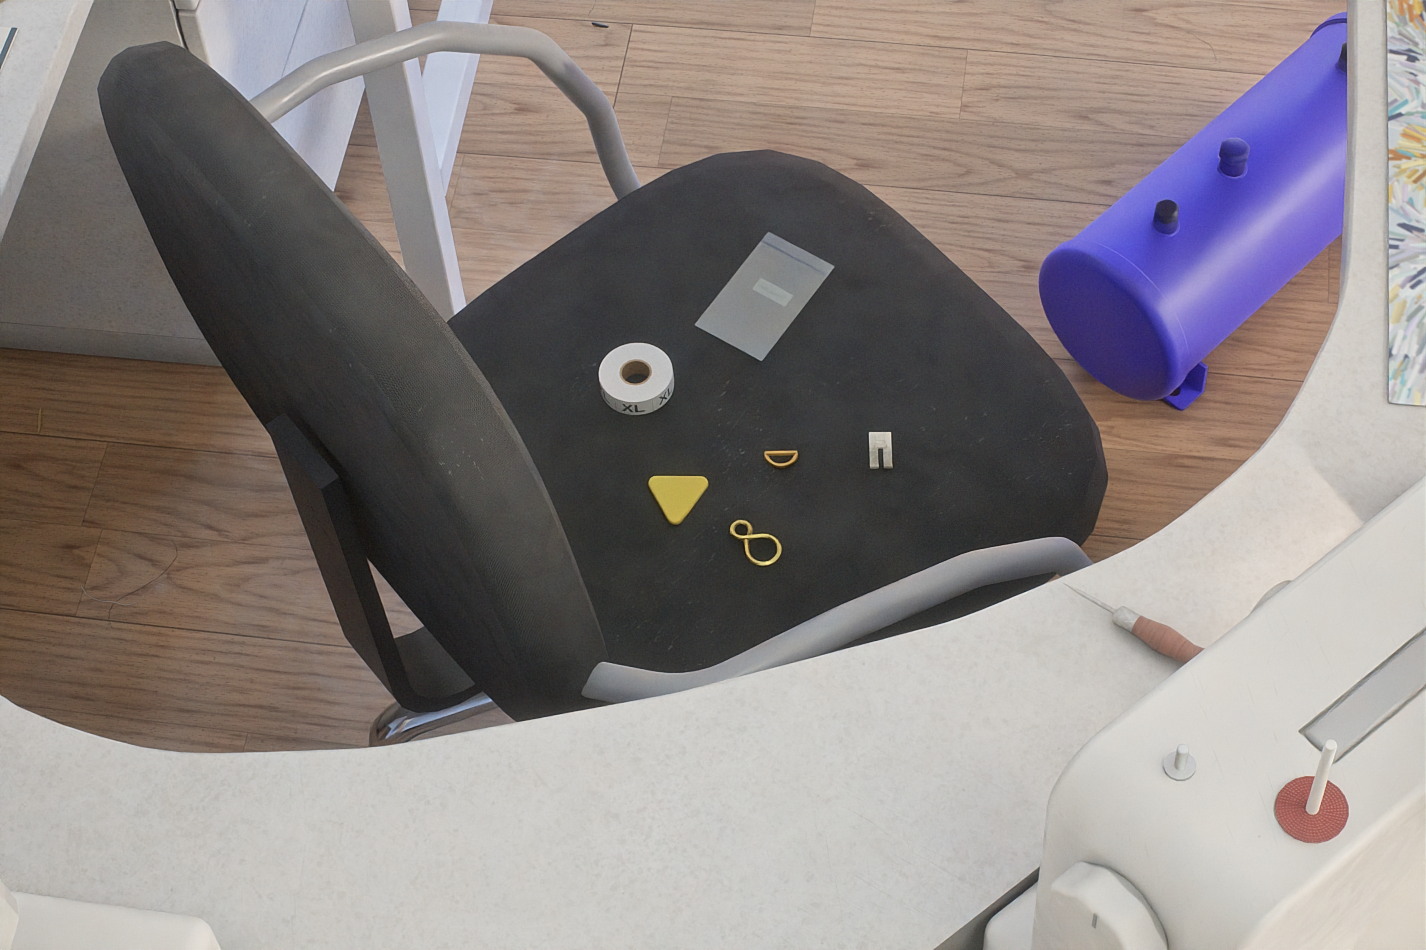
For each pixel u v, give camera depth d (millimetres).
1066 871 1262
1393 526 1315
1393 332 1642
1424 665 1267
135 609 2453
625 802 1489
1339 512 1573
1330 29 2569
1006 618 1543
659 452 1999
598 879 1463
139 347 2596
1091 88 2753
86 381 2602
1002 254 2636
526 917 1452
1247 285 2440
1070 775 1257
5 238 2481
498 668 1689
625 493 1982
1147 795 1238
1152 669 1520
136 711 2392
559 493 1987
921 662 1530
